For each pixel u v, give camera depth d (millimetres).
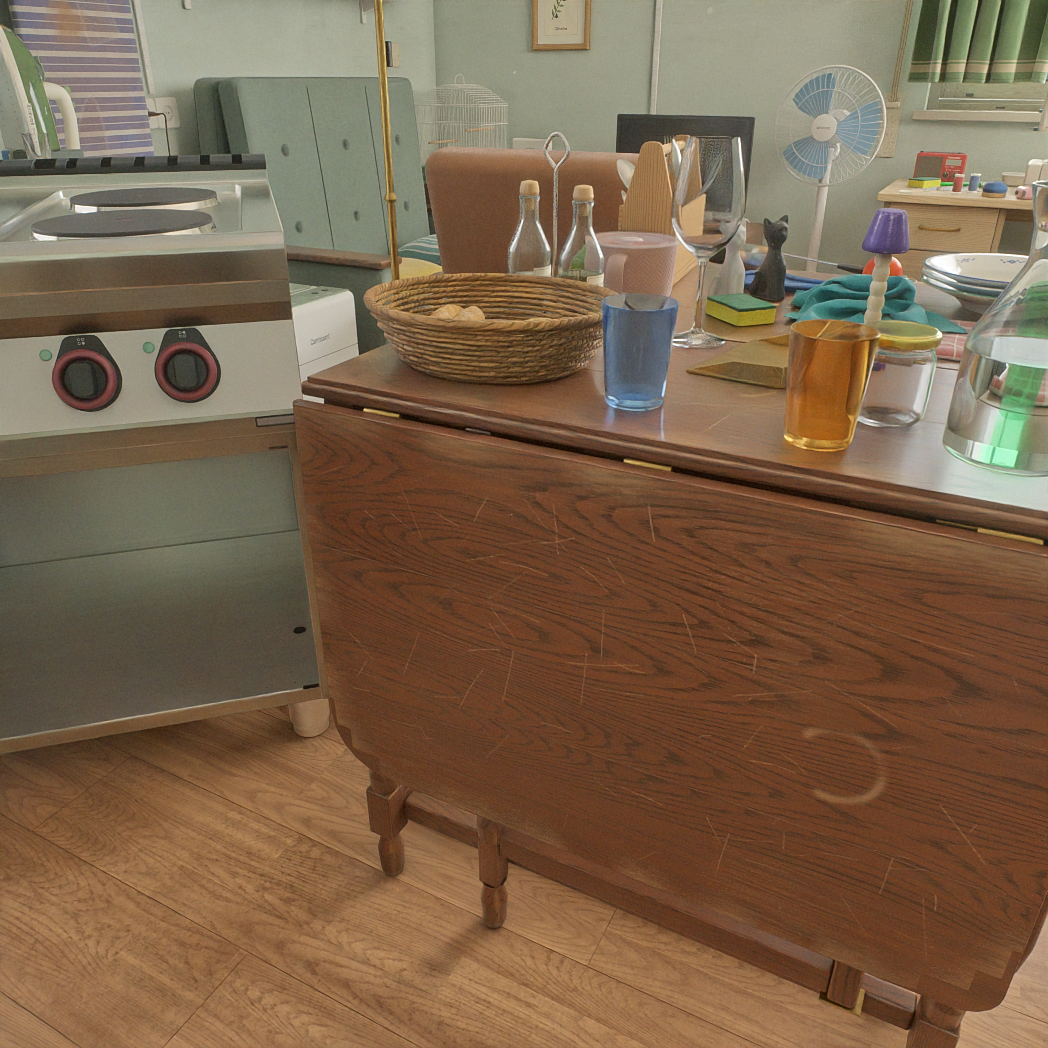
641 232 1318
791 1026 1063
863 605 711
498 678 943
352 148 2844
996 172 2855
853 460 727
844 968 914
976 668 688
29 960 1142
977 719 705
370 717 1076
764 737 810
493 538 867
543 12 3316
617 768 915
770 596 748
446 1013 1078
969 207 2493
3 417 1074
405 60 3436
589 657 871
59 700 1394
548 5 3297
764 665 779
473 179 1680
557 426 810
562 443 811
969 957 802
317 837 1330
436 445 853
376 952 1154
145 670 1465
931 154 2817
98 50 2213
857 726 759
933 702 717
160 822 1356
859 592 708
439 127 3716
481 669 950
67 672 1460
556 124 3475
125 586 1708
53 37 2104
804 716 781
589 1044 1044
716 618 783
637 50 3221
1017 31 2532
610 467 772
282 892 1239
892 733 746
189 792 1413
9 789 1418
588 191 1061
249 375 1144
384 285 994
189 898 1230
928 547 667
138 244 1019
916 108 2887
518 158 1633
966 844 756
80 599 1665
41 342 1072
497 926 1182
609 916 1204
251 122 2460
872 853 806
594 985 1112
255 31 2753
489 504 852
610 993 1102
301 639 1547
